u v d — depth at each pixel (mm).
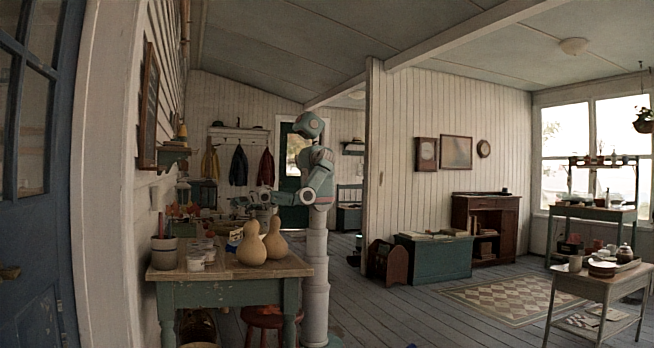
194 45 4939
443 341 2284
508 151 4663
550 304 2014
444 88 4279
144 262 1374
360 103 6619
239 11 3660
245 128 6274
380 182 3994
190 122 6198
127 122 912
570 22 2428
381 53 3816
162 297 1241
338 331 2489
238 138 6460
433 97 4223
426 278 3612
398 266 3562
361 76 4552
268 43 4369
